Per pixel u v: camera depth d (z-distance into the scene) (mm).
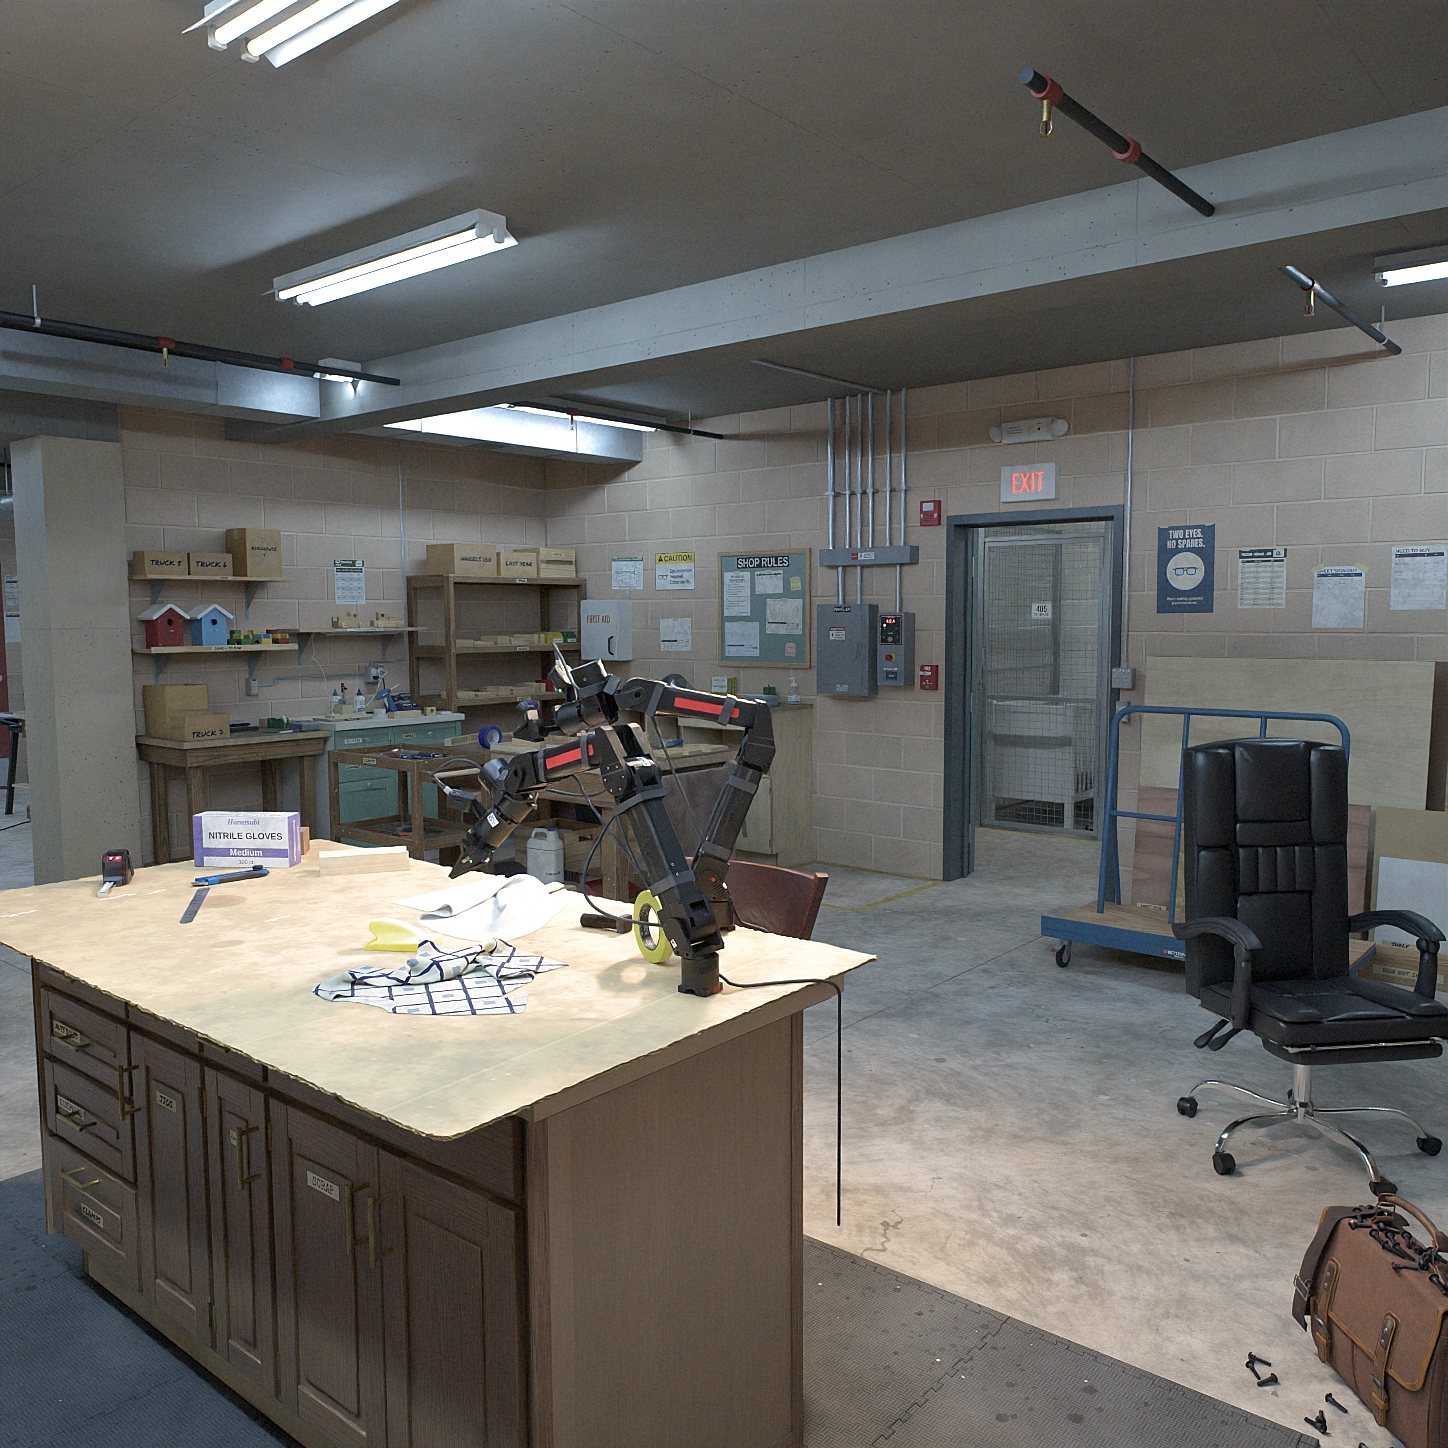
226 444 7060
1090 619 9660
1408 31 2686
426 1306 1822
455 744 6314
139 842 6671
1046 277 3793
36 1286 2776
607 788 1995
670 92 2982
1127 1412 2321
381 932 2205
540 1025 1791
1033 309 4124
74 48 2737
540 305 5022
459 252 4025
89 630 6411
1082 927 5168
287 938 2282
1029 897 6574
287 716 7447
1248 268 3644
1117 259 3646
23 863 7611
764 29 2663
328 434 6877
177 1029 2280
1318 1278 2477
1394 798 5165
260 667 7299
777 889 2801
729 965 2093
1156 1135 3572
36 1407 2350
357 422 6457
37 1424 2301
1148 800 5749
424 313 5146
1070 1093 3888
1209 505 5903
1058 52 2779
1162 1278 2805
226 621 7116
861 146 3331
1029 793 8707
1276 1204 3153
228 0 2484
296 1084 2016
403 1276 1854
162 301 4931
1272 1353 2519
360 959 2140
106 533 6451
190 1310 2329
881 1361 2483
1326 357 5526
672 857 1960
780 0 2538
